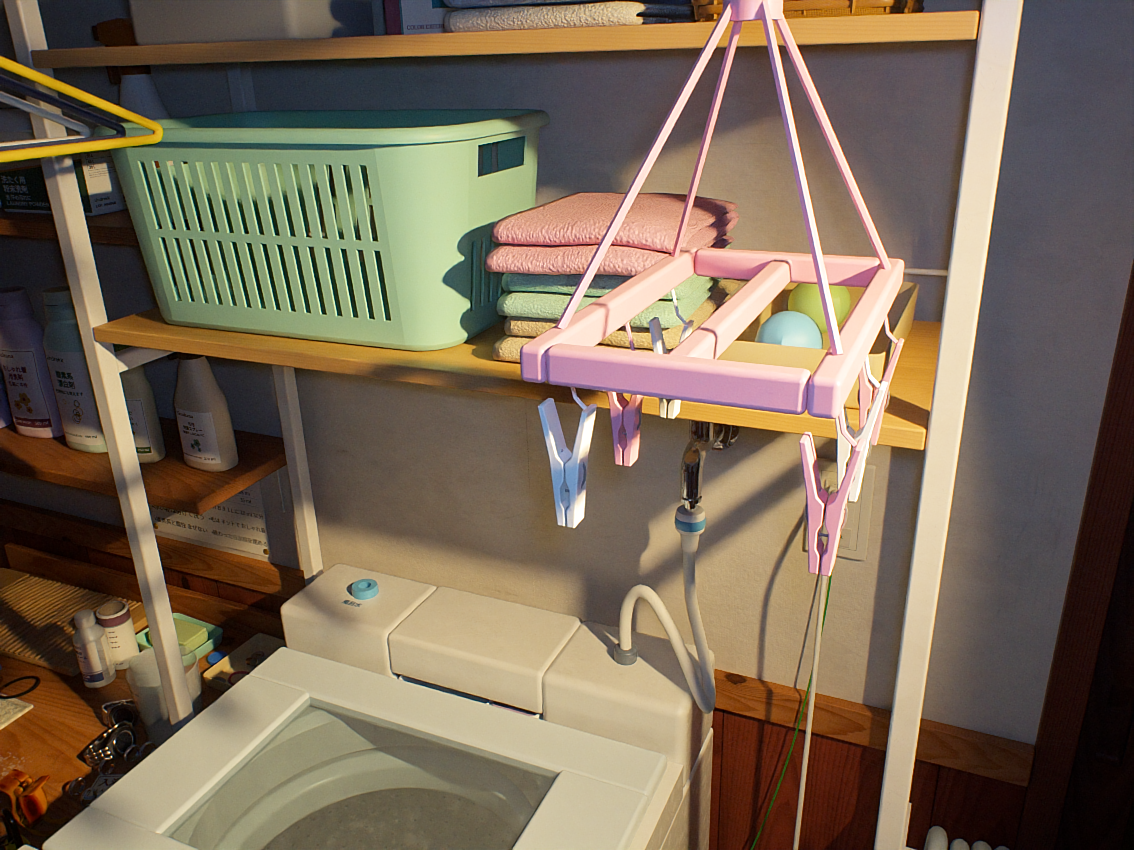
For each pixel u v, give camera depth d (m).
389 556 1.390
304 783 1.145
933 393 0.643
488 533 1.294
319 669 1.185
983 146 0.576
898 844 0.786
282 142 0.795
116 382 1.014
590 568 1.242
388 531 1.373
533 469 1.224
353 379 1.297
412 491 1.325
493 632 1.166
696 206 0.853
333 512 1.406
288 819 1.133
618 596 1.240
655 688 1.054
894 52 0.878
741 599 1.162
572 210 0.826
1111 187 0.844
